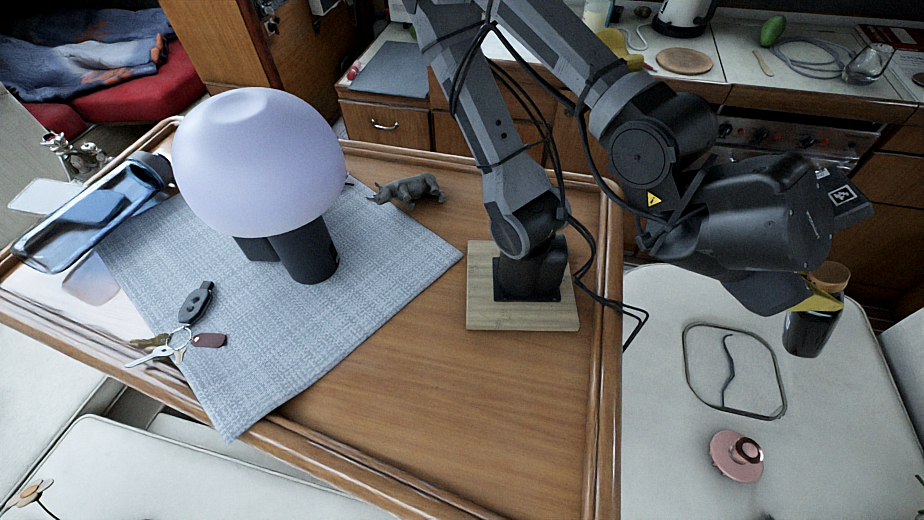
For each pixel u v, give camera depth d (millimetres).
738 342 821
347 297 584
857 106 1092
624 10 1519
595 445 445
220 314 571
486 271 591
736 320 844
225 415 465
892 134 1138
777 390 759
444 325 555
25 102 1539
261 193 397
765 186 238
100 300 592
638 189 304
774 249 244
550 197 467
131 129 1799
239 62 1405
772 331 825
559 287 571
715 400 754
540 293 561
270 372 510
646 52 1308
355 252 637
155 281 609
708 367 794
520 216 448
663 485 651
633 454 683
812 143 1205
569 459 447
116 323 567
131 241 660
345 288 594
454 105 431
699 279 905
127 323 567
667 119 270
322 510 641
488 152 436
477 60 421
